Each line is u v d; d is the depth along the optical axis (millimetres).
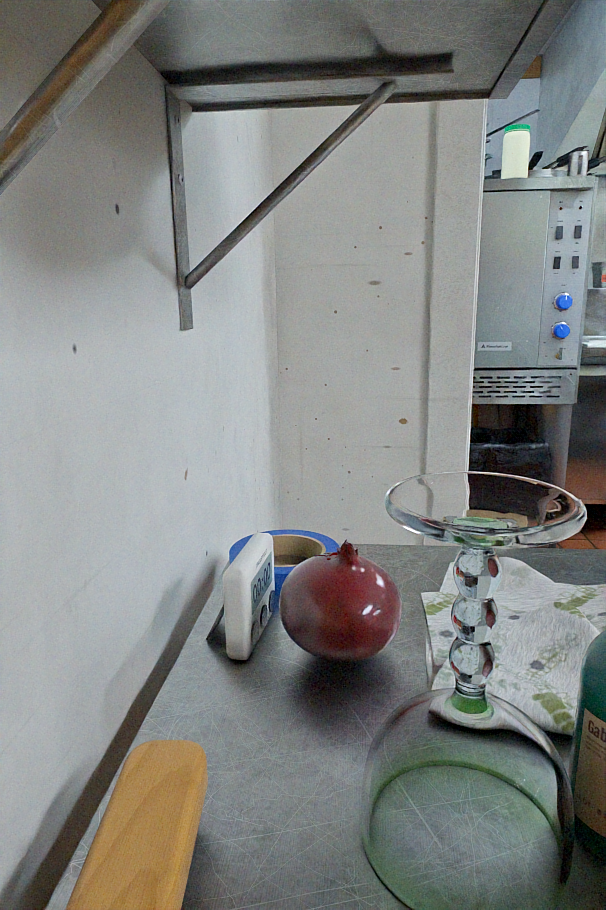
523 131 2230
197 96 451
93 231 324
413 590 492
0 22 241
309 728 336
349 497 1040
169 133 440
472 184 889
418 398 987
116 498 357
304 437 1021
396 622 380
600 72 2298
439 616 447
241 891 245
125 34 166
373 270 944
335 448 1021
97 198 328
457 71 429
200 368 534
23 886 263
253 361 782
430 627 432
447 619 442
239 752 320
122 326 363
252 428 780
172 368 457
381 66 418
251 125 754
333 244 940
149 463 411
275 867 255
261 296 836
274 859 258
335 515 1051
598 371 2610
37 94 171
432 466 1000
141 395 395
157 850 224
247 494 751
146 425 405
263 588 423
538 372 2426
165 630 447
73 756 307
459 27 359
